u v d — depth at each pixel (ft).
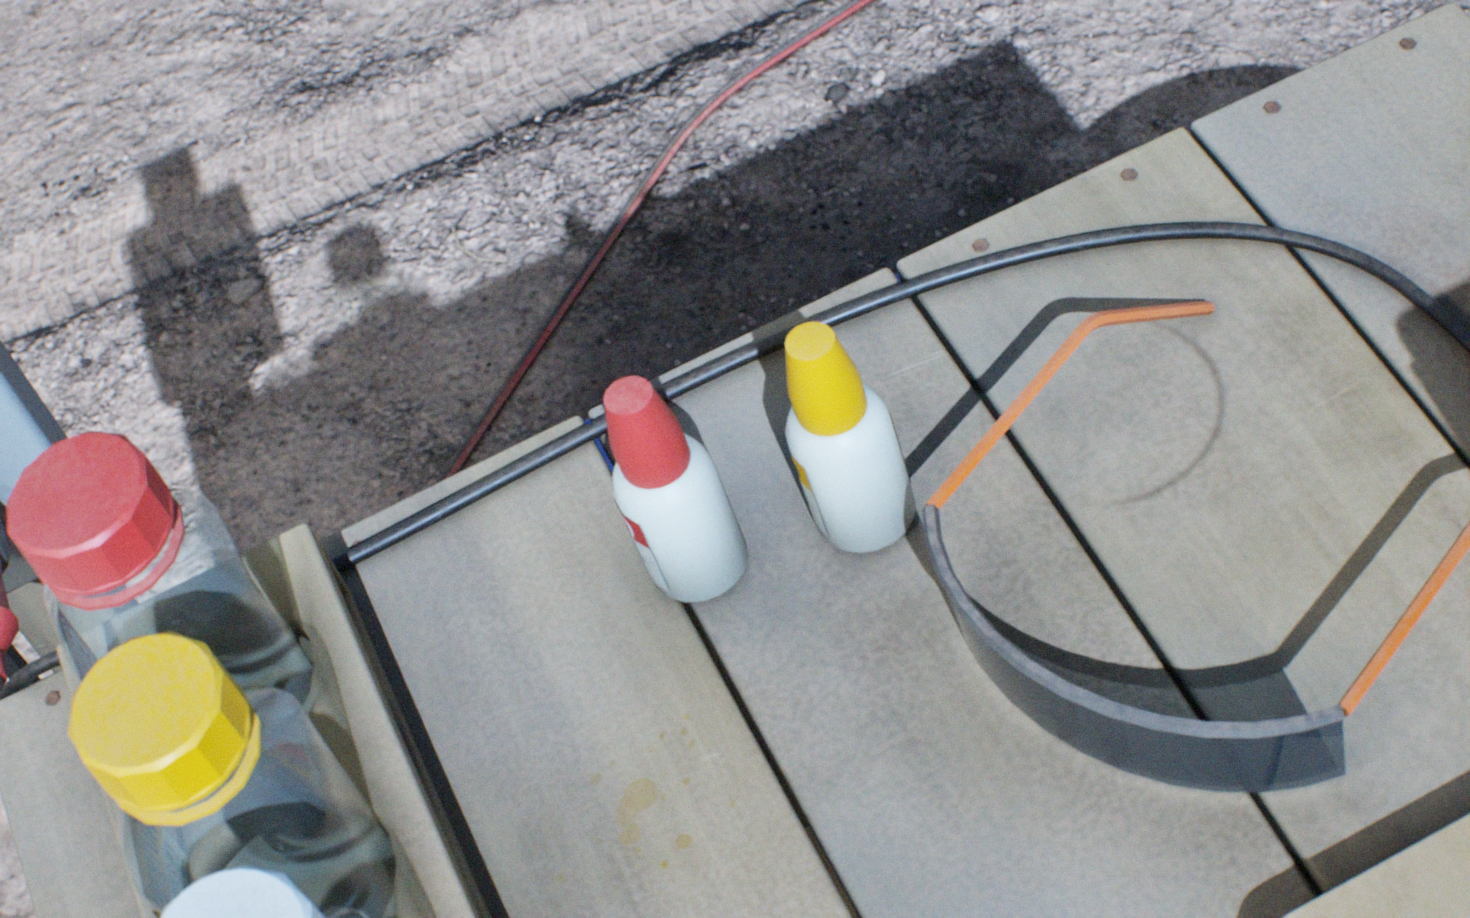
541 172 5.989
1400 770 2.384
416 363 5.713
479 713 2.669
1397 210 2.794
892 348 2.839
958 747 2.516
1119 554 2.606
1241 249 2.810
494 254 5.861
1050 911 2.385
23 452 3.187
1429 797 2.359
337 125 6.261
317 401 5.714
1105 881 2.390
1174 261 2.821
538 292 5.756
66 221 6.297
